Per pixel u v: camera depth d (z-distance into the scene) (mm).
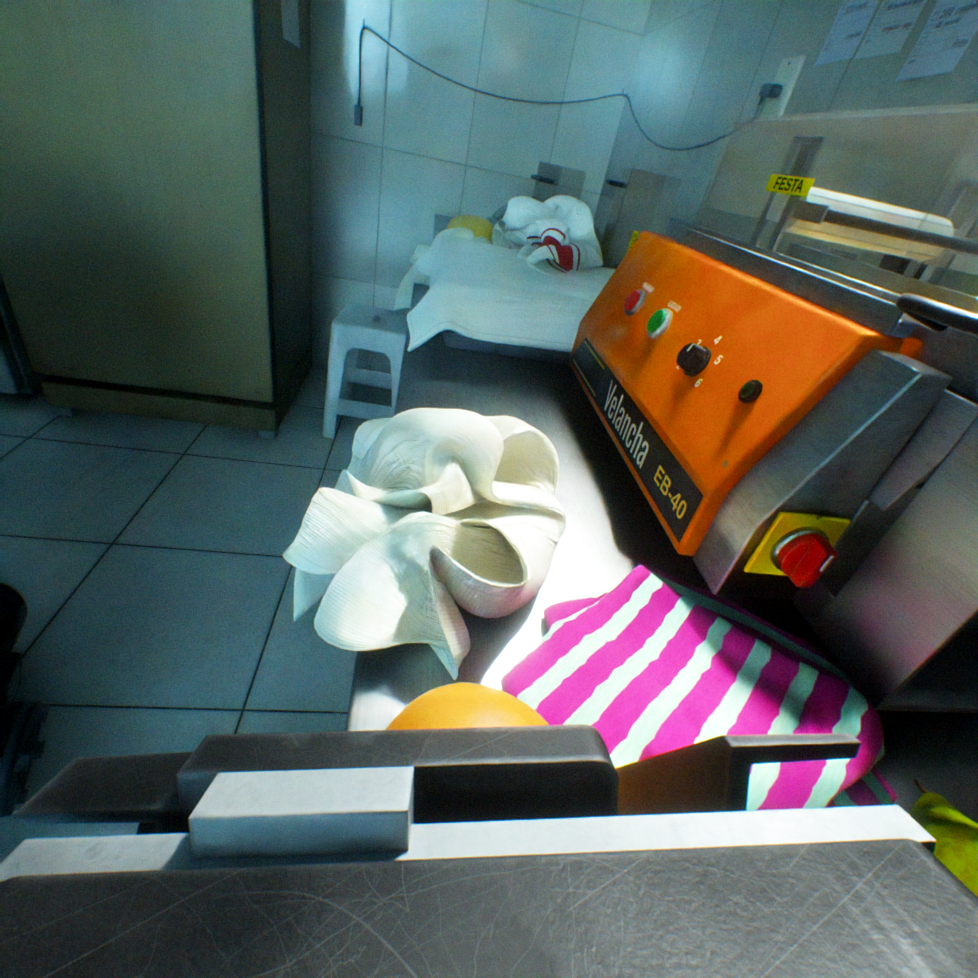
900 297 278
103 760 68
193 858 53
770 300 383
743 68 1207
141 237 1444
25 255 1446
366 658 304
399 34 1797
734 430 362
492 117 1953
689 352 418
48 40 1203
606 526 464
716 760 75
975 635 372
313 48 1799
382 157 1996
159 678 1047
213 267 1503
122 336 1590
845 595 330
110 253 1460
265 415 1799
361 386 2368
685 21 1529
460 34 1811
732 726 279
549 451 443
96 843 55
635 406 491
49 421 1702
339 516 338
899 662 291
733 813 60
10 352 1663
